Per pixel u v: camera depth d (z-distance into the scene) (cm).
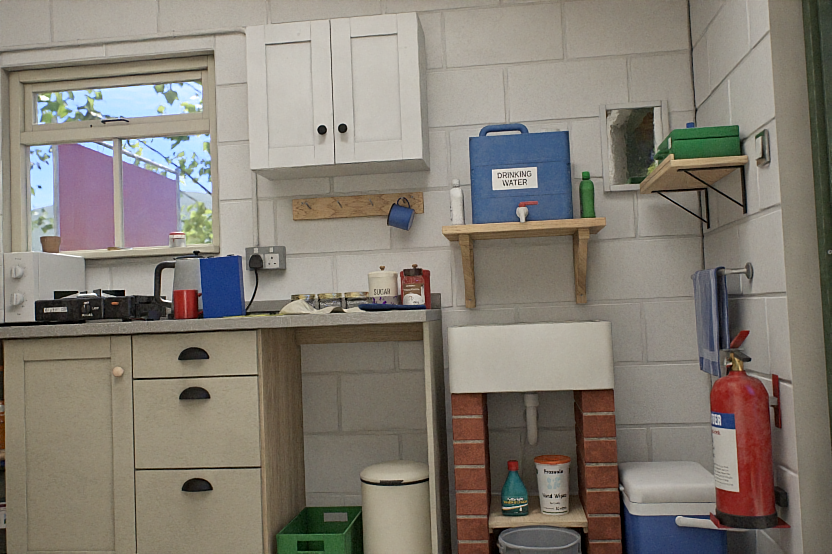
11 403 262.7
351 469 297.5
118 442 257.5
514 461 261.8
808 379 198.6
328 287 301.6
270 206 305.8
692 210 286.4
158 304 283.9
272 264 300.2
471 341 251.9
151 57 317.6
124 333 255.9
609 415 248.0
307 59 282.2
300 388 298.5
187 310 256.8
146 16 315.4
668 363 285.5
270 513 256.3
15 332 260.4
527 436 270.1
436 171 298.5
